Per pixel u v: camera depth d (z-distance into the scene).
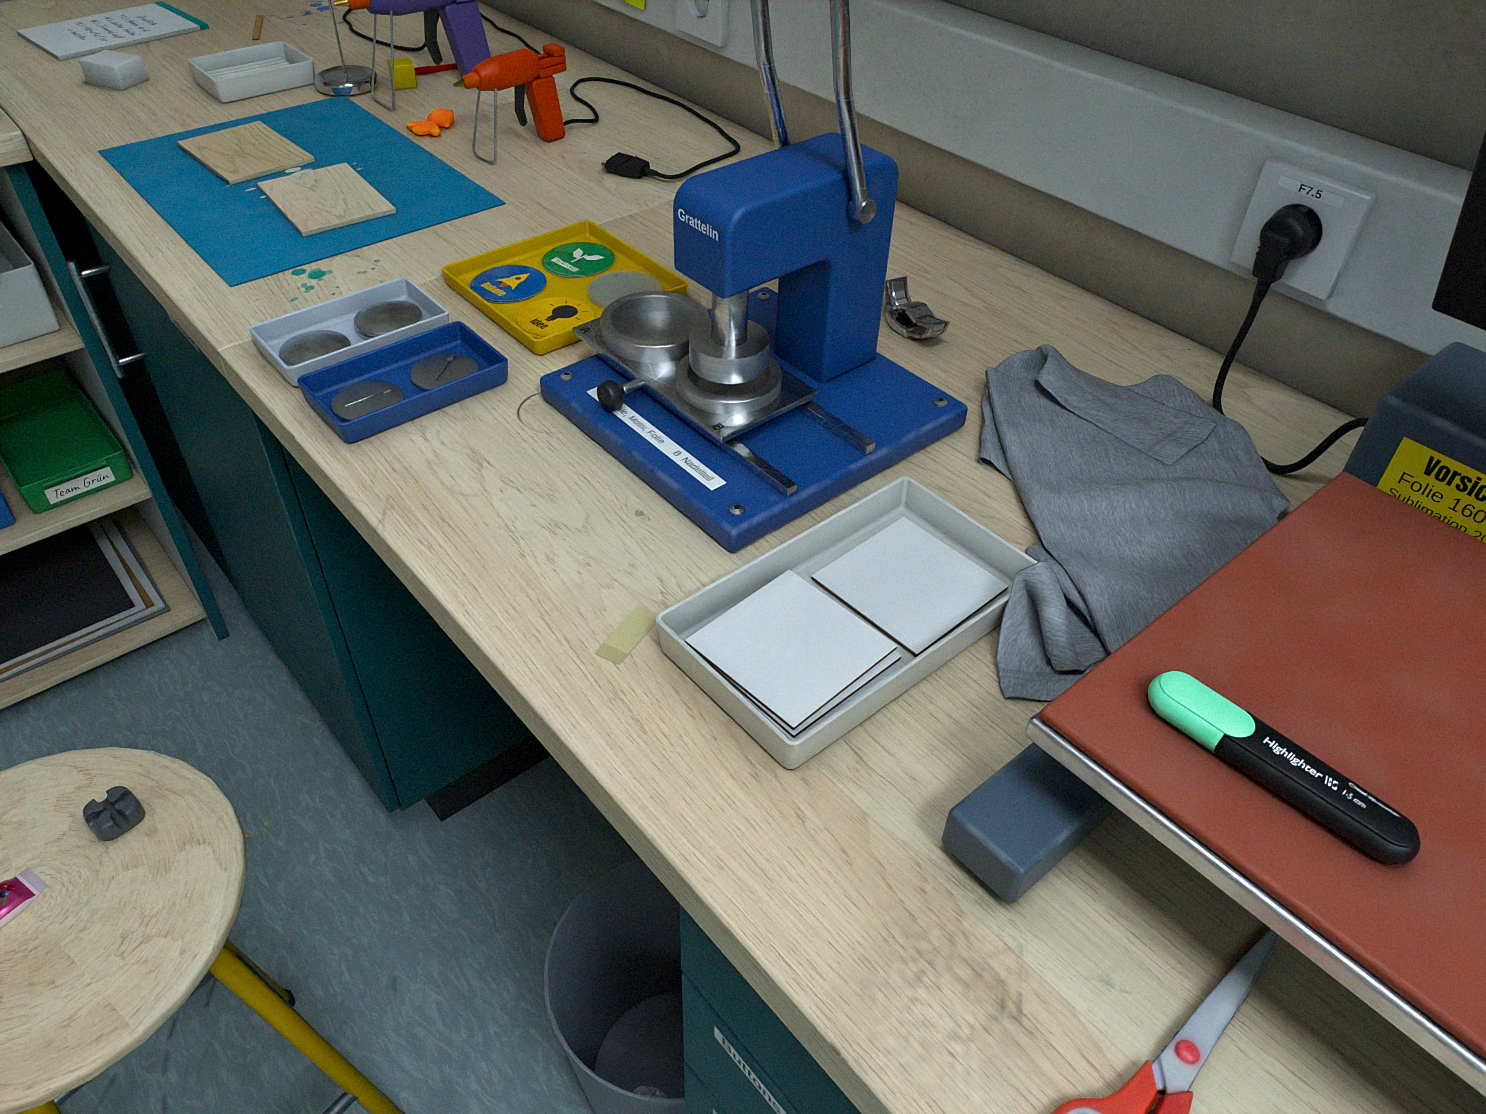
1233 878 0.465
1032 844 0.539
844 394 0.863
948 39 0.977
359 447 0.832
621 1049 1.376
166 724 1.746
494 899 1.530
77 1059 0.759
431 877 1.554
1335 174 0.772
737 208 0.710
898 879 0.567
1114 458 0.837
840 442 0.815
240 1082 1.339
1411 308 0.771
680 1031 1.394
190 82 1.400
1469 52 0.729
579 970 1.261
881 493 0.762
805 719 0.628
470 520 0.772
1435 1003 0.416
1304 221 0.779
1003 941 0.543
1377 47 0.770
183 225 1.097
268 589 1.495
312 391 0.875
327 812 1.630
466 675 1.463
